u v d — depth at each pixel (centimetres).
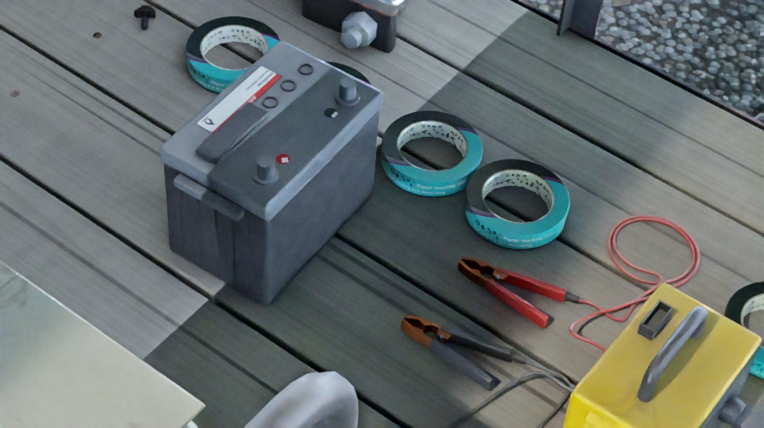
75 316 89.4
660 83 175.5
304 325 148.1
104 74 171.1
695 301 139.6
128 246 153.9
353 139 148.1
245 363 144.6
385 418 141.2
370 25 173.0
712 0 253.4
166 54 174.0
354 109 146.9
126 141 164.0
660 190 163.6
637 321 137.5
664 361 129.2
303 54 151.9
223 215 143.0
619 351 135.0
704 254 157.6
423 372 145.1
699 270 156.1
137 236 154.8
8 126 164.5
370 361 145.6
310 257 153.0
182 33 176.7
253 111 144.4
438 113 166.3
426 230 157.7
